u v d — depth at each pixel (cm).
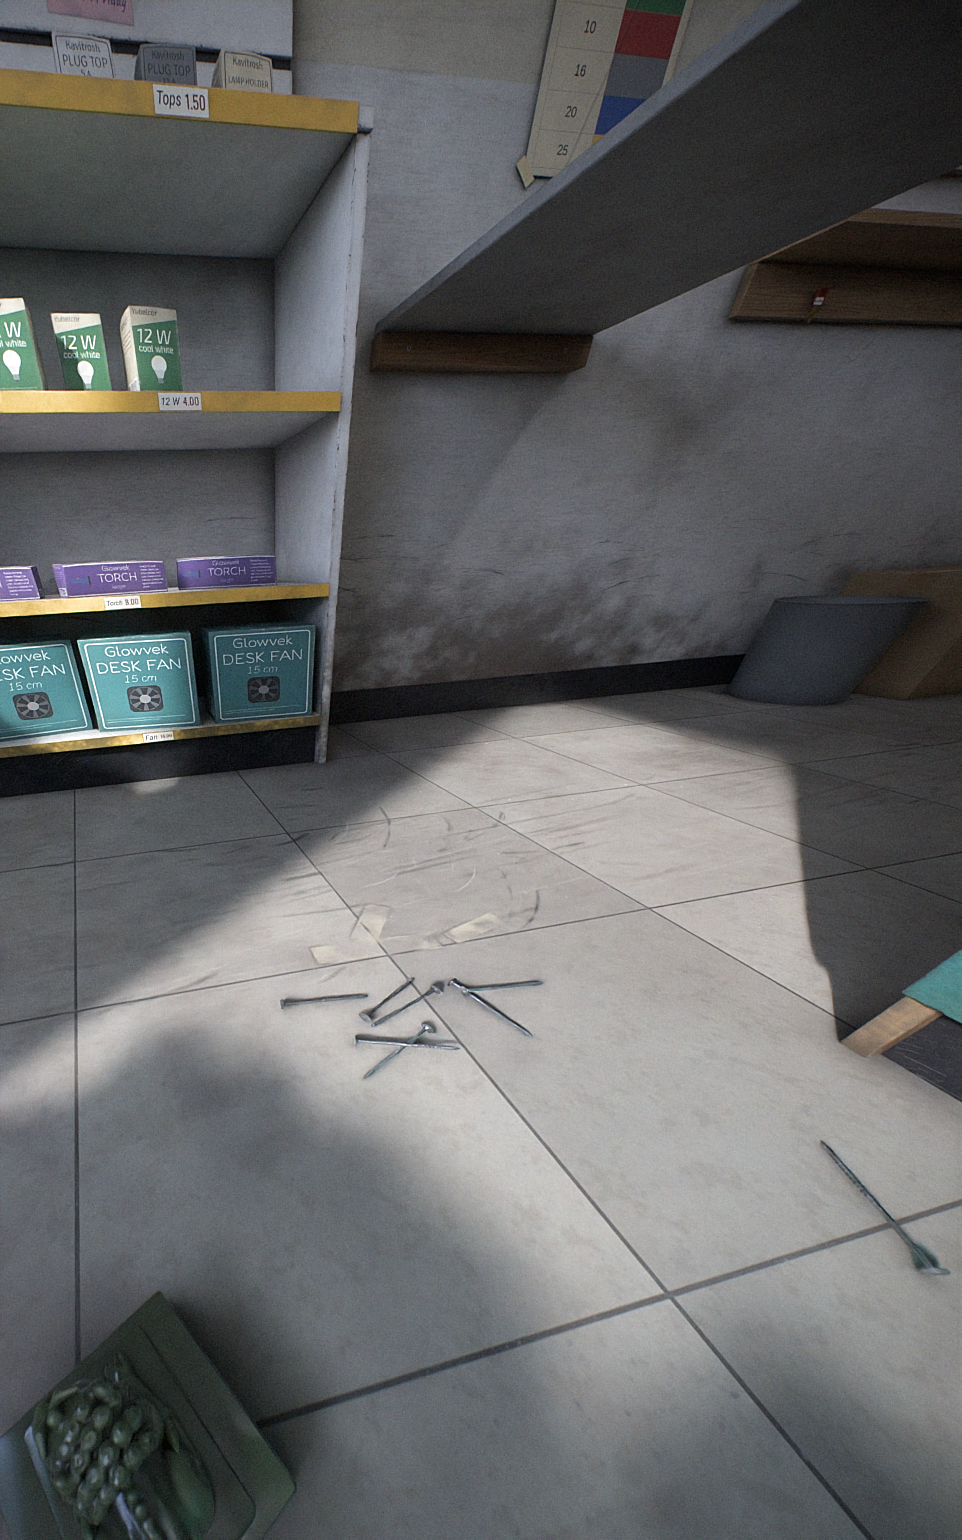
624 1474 24.5
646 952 55.7
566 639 136.3
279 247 78.0
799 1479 24.1
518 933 59.5
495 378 97.0
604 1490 24.1
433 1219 34.3
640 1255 32.0
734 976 52.1
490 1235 33.3
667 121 46.7
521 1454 25.2
